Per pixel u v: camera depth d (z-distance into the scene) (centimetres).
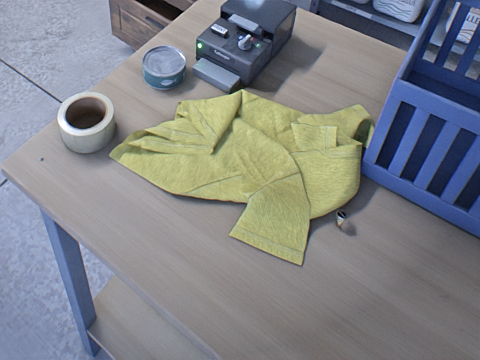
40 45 228.5
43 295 140.9
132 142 80.2
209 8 112.5
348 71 96.2
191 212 72.0
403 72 65.5
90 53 224.3
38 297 140.4
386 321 60.6
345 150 75.0
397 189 73.8
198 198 73.9
